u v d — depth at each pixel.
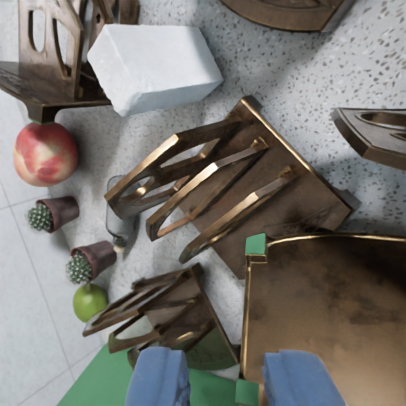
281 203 0.272
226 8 0.271
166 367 0.078
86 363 0.626
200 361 0.413
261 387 0.220
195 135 0.238
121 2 0.331
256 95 0.275
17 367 0.546
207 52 0.286
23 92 0.311
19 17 0.350
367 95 0.229
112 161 0.432
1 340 0.532
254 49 0.266
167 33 0.264
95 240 0.528
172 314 0.422
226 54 0.282
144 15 0.326
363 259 0.236
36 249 0.571
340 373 0.213
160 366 0.078
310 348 0.224
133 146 0.395
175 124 0.341
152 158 0.228
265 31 0.257
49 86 0.341
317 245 0.252
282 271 0.253
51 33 0.323
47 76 0.346
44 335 0.576
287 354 0.076
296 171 0.256
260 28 0.258
